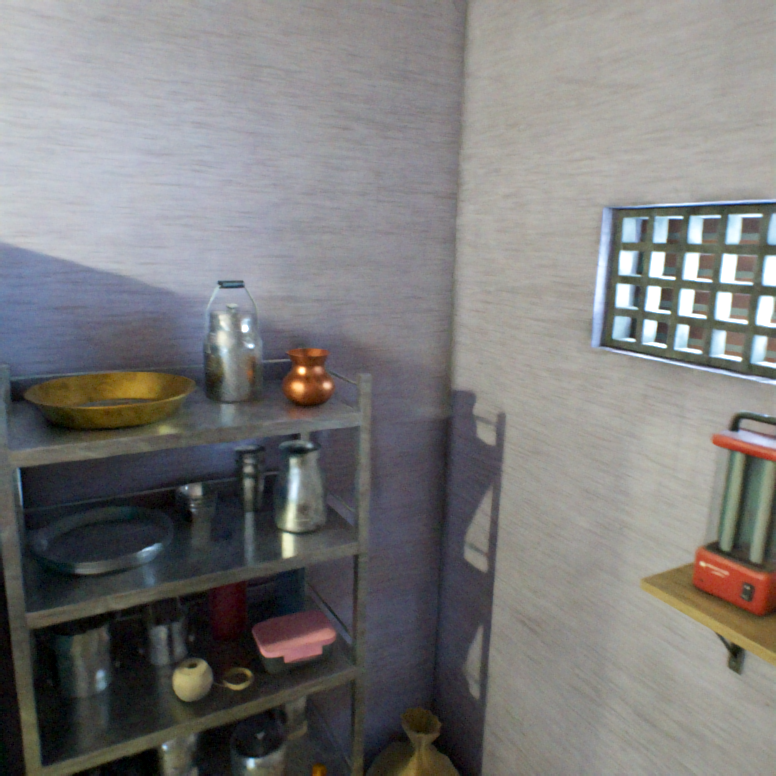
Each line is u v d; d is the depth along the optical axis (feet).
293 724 5.615
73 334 4.669
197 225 4.932
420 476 6.446
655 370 4.225
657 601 4.362
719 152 3.719
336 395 4.967
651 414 4.281
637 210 4.412
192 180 4.851
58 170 4.421
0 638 4.846
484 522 6.028
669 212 4.195
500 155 5.412
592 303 4.652
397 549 6.492
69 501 4.887
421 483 6.470
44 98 4.299
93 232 4.600
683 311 4.211
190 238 4.926
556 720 5.359
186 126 4.756
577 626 5.061
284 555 4.483
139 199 4.701
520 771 5.849
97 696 4.563
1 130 4.221
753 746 3.832
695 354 4.112
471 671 6.422
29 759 3.879
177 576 4.167
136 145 4.622
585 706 5.049
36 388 4.214
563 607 5.182
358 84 5.325
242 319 4.622
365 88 5.360
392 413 6.135
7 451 3.489
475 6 5.539
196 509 4.869
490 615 6.061
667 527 4.243
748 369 3.809
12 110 4.228
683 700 4.240
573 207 4.742
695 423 3.998
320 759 5.564
